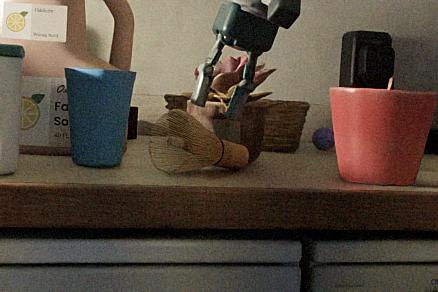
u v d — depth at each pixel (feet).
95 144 2.764
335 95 2.791
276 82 5.045
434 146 4.454
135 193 2.335
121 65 3.254
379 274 2.647
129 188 2.332
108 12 4.730
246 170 3.000
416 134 2.730
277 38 5.022
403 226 2.578
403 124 2.700
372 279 2.642
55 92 3.109
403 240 2.687
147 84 4.828
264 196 2.443
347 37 5.067
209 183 2.528
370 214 2.543
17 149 2.470
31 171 2.575
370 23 5.182
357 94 2.711
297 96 5.091
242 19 2.758
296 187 2.555
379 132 2.705
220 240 2.509
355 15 5.150
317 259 2.594
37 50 3.090
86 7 4.693
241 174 2.850
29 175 2.468
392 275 2.660
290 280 2.564
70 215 2.290
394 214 2.566
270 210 2.452
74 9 3.135
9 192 2.239
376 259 2.649
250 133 3.131
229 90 3.113
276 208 2.456
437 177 3.156
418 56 5.294
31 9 3.073
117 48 3.251
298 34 5.057
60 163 2.869
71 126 2.799
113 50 3.260
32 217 2.262
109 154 2.787
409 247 2.676
